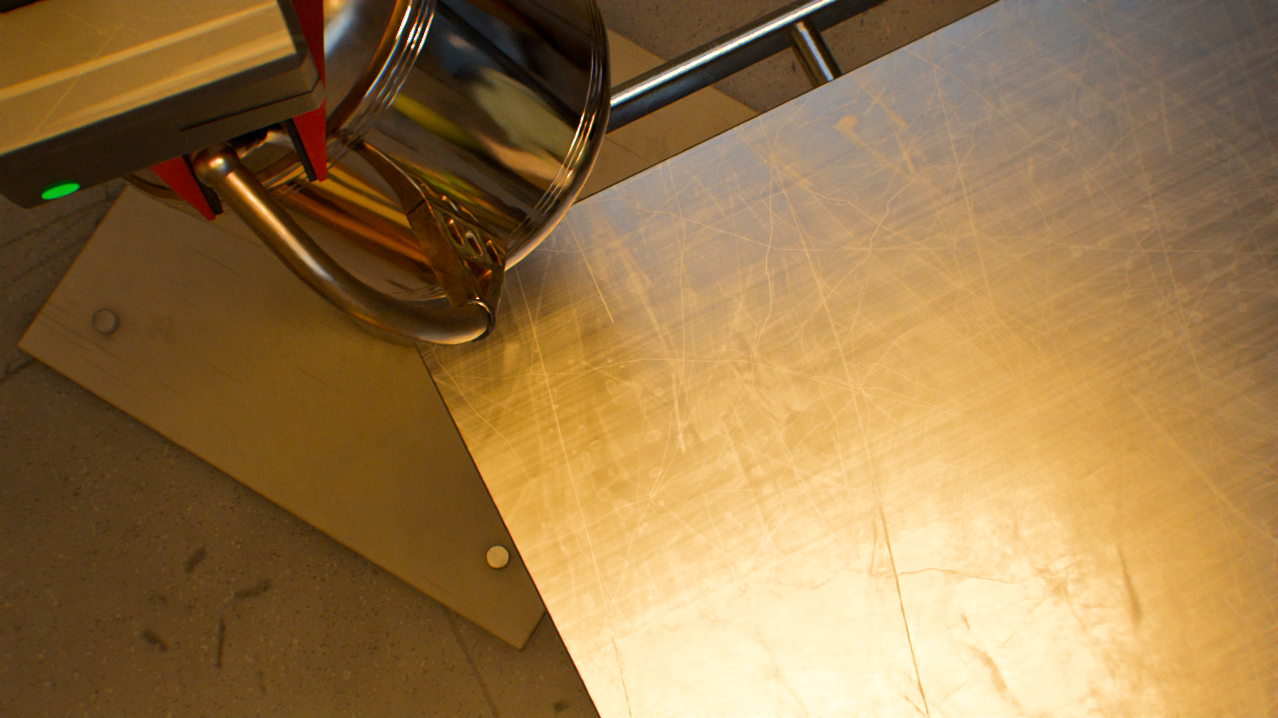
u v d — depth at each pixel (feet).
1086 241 2.318
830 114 2.354
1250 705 2.203
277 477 5.019
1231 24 2.373
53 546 5.031
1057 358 2.289
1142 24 2.374
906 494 2.257
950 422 2.274
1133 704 2.204
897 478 2.261
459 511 4.996
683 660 2.220
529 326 2.303
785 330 2.299
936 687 2.211
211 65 0.799
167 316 5.111
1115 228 2.321
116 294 5.125
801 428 2.274
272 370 5.078
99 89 0.795
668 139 5.198
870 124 2.351
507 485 2.264
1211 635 2.220
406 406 5.054
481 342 2.300
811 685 2.212
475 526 4.987
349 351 5.086
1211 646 2.217
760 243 2.321
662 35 5.305
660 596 2.235
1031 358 2.289
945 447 2.268
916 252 2.317
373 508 5.000
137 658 4.969
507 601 4.947
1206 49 2.367
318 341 5.093
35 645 4.978
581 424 2.278
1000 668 2.214
